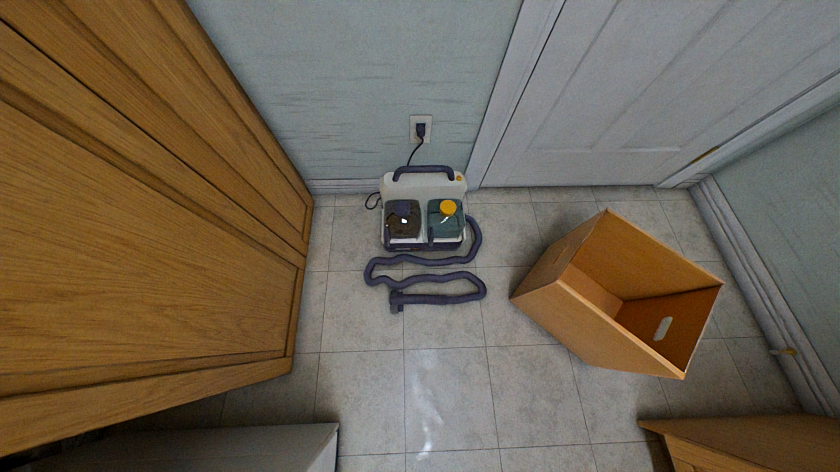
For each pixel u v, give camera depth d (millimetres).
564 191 1166
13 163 259
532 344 911
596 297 977
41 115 284
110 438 717
